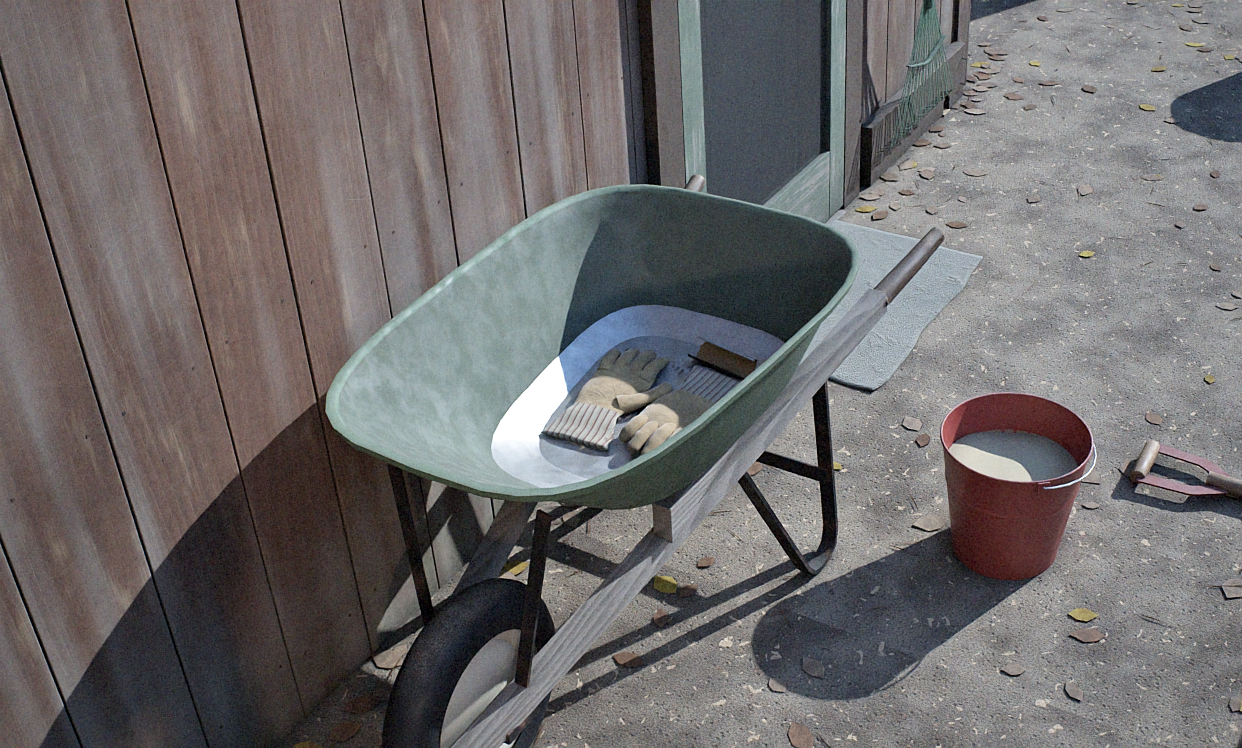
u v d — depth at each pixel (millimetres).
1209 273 3448
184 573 2093
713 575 2665
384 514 2478
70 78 1713
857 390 3131
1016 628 2495
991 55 4673
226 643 2209
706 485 2317
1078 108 4289
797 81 3423
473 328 2364
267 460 2192
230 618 2203
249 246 2049
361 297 2286
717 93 3425
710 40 3014
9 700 1860
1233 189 3803
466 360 2340
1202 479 2798
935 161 4042
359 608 2484
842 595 2597
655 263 2615
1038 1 5074
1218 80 4414
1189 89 4366
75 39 1705
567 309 2551
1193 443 2896
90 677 1978
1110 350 3197
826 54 3522
